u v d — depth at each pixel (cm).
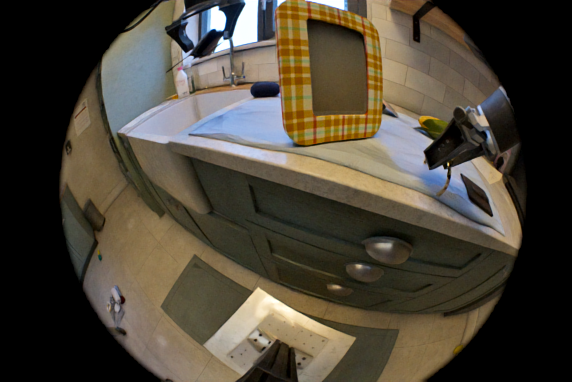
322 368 23.3
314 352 27.7
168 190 48.5
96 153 77.3
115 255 72.9
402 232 19.6
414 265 23.6
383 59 40.9
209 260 93.9
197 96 72.4
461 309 32.8
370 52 15.2
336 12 10.4
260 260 56.3
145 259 82.6
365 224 22.8
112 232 89.3
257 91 39.9
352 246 26.8
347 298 57.7
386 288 36.2
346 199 17.3
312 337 31.7
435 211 13.0
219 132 24.3
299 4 9.0
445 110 39.9
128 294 53.3
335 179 16.4
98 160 83.8
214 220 47.7
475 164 23.6
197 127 27.9
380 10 23.1
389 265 26.6
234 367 21.8
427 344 35.7
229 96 66.5
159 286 70.7
